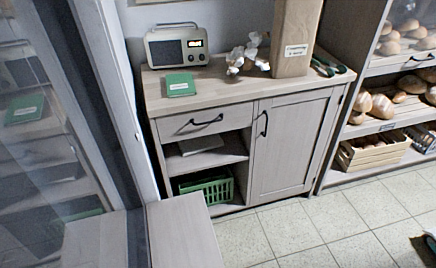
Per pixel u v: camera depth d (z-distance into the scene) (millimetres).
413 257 1480
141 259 971
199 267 1008
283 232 1594
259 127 1213
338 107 1279
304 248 1522
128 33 1159
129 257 843
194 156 1332
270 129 1254
